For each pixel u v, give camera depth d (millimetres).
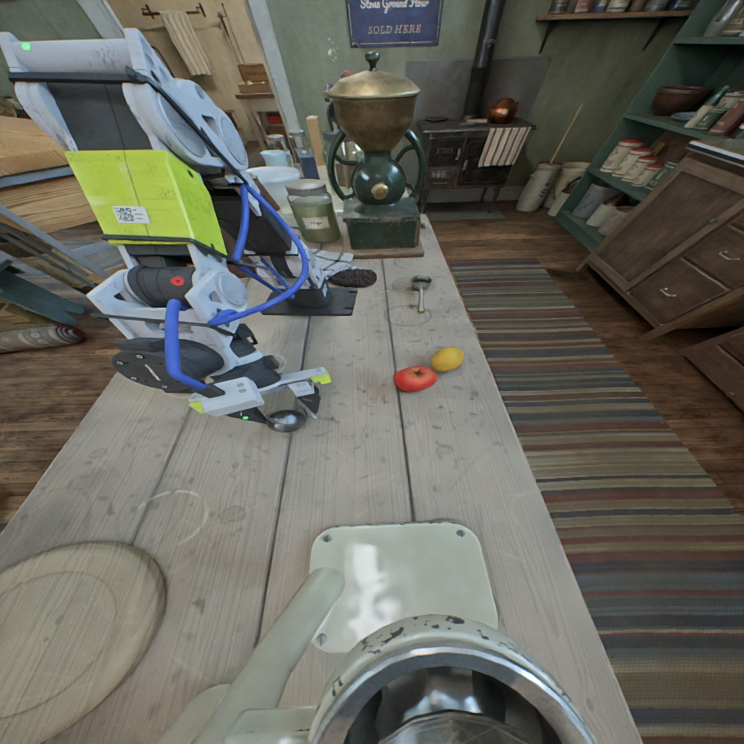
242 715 111
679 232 1186
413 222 562
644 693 658
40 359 1409
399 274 592
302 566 266
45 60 141
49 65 143
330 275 571
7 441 1118
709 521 885
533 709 116
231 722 109
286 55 1661
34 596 241
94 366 1371
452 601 238
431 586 245
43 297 1458
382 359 436
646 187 1631
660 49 1689
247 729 105
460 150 1887
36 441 1115
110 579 248
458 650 110
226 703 118
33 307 1402
